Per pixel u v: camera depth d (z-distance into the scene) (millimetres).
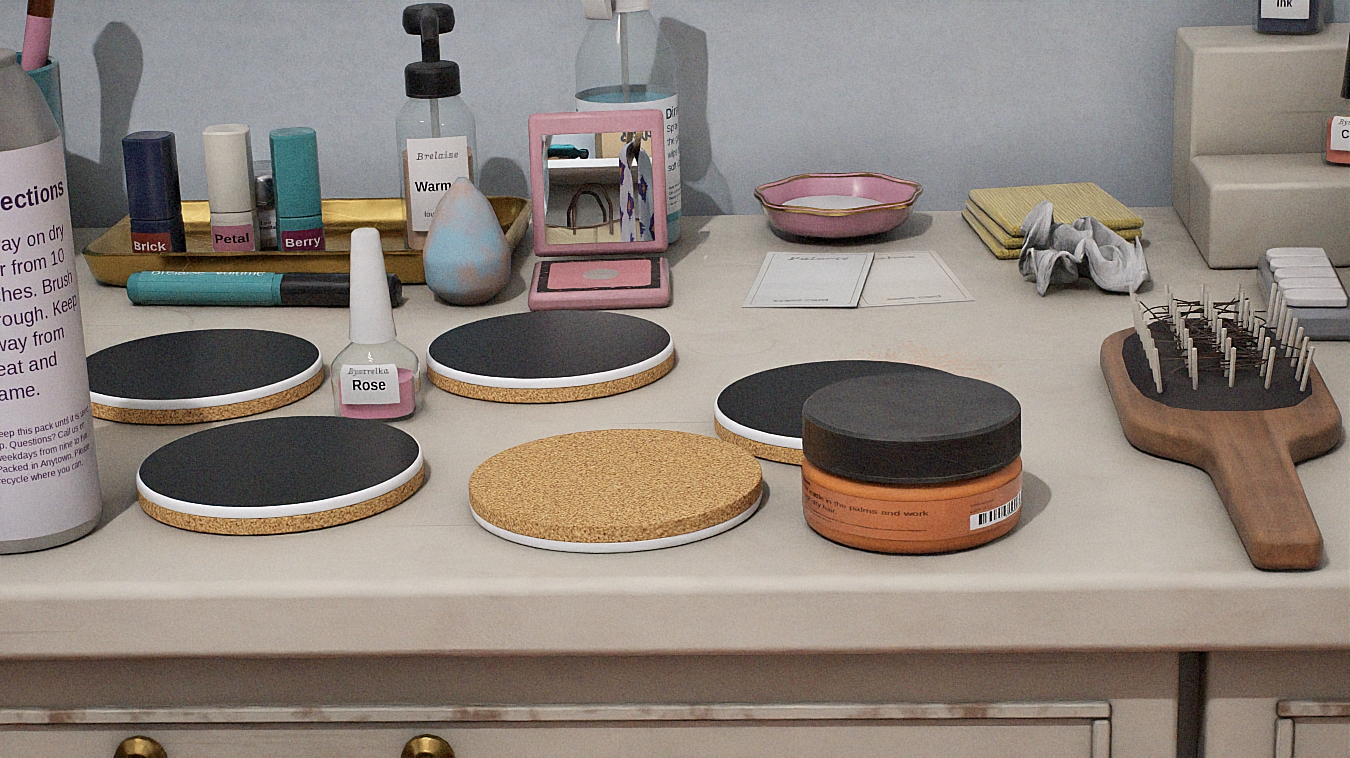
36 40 1174
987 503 782
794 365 951
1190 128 1152
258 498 826
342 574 785
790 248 1168
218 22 1254
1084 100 1239
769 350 1007
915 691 791
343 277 1089
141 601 783
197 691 806
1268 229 1095
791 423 882
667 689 796
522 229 1177
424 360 1011
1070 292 1076
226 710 806
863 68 1241
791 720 796
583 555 793
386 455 864
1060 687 787
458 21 1246
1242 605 760
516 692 799
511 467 849
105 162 1279
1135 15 1225
